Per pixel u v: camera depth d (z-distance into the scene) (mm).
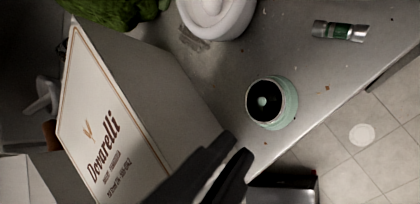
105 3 187
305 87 184
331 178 1070
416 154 854
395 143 882
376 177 957
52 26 366
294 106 185
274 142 216
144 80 181
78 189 303
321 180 1101
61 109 221
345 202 1067
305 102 188
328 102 178
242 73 213
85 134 207
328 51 167
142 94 169
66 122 224
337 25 149
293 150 1137
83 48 163
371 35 150
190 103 221
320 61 172
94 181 230
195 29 169
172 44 252
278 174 1232
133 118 154
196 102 233
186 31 235
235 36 181
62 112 222
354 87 165
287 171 1194
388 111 863
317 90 180
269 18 184
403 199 925
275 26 183
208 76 237
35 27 352
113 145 183
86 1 181
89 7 189
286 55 185
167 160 150
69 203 284
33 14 337
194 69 245
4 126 455
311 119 189
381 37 147
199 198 309
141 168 169
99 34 169
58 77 445
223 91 232
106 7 191
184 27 235
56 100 379
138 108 156
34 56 385
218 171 232
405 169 889
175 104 198
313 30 159
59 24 370
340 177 1044
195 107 225
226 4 190
